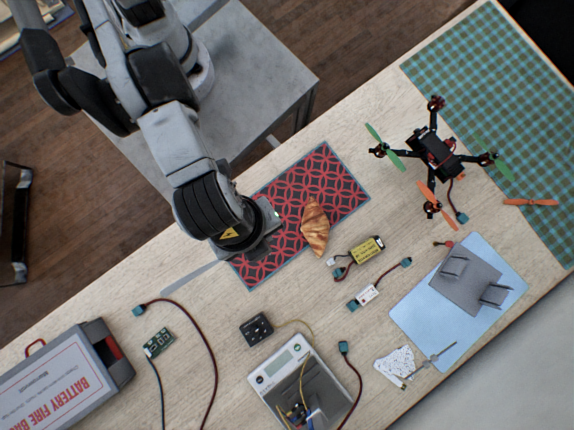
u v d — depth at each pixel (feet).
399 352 1.896
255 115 1.971
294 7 4.848
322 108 4.675
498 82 2.100
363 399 1.874
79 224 4.447
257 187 2.006
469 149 2.047
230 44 2.021
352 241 1.976
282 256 1.946
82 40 4.749
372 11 4.856
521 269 1.969
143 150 1.938
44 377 1.659
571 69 2.679
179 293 1.929
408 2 4.879
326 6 4.856
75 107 0.530
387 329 1.920
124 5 1.197
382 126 2.060
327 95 4.698
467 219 1.964
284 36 4.794
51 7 4.692
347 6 4.860
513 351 1.779
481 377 1.769
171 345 1.895
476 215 2.003
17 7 0.524
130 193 4.503
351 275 1.953
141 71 0.572
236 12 2.046
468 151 2.048
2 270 4.365
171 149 0.582
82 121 4.611
